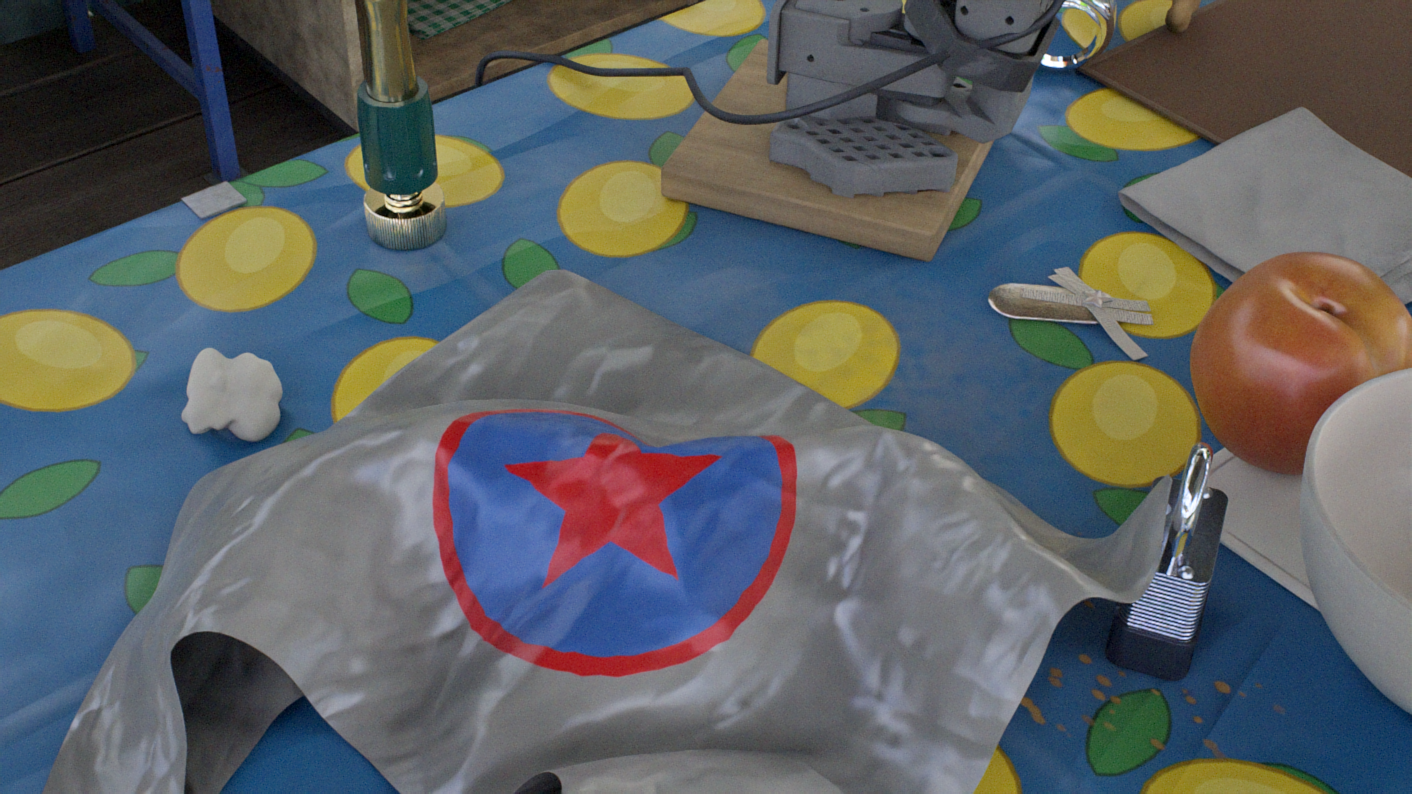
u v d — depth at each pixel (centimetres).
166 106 230.0
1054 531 67.8
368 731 61.2
